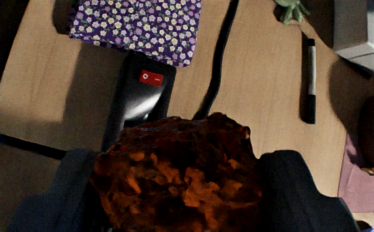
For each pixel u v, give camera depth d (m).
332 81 0.526
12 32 0.976
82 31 0.347
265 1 0.475
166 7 0.389
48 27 0.346
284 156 0.084
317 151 0.502
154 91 0.361
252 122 0.451
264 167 0.089
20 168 0.327
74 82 0.357
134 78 0.353
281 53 0.480
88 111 0.362
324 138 0.510
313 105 0.484
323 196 0.069
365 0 0.462
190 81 0.415
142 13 0.375
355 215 0.544
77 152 0.085
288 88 0.482
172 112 0.403
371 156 0.532
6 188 0.318
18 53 0.331
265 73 0.465
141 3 0.376
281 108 0.474
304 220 0.063
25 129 0.331
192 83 0.416
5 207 0.316
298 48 0.496
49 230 0.058
